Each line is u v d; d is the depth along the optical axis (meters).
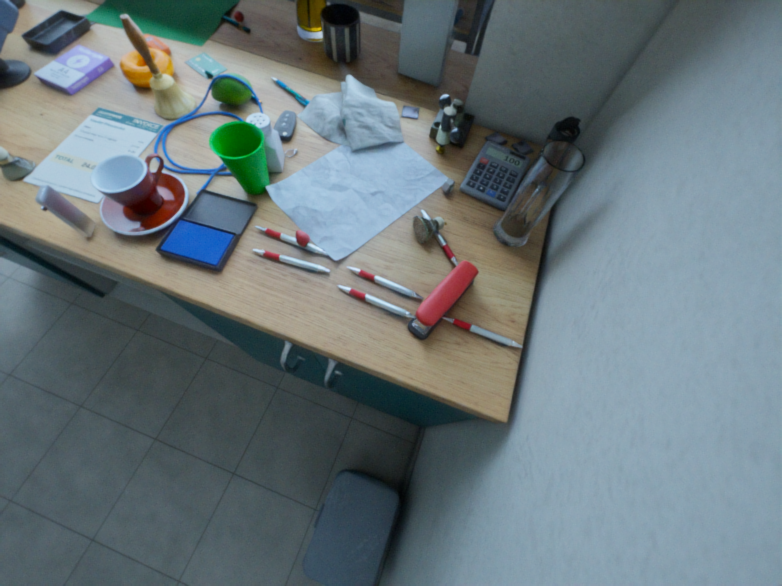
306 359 0.744
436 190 0.639
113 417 1.237
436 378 0.489
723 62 0.316
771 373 0.181
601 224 0.441
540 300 0.558
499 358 0.508
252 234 0.569
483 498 0.493
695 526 0.190
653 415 0.247
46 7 0.788
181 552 1.087
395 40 0.833
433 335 0.516
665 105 0.392
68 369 1.295
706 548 0.181
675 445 0.221
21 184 0.578
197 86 0.712
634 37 0.512
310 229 0.581
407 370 0.491
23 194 0.570
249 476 1.190
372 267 0.559
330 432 1.268
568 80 0.593
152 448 1.204
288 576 1.081
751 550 0.161
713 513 0.184
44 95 0.669
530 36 0.558
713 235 0.253
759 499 0.166
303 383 1.336
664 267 0.293
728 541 0.172
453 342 0.514
